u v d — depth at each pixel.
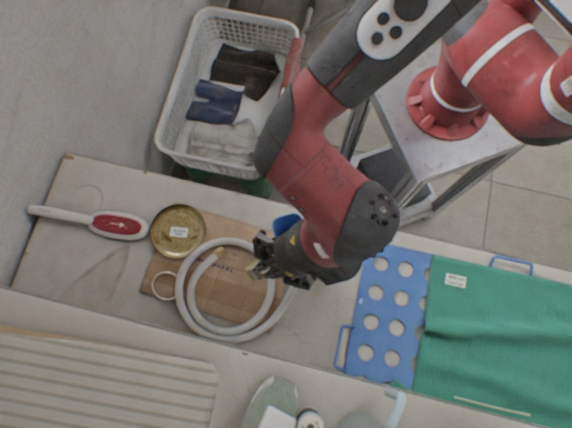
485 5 0.723
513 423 0.521
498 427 0.520
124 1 1.130
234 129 1.582
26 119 0.875
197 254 0.915
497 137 1.059
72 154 1.004
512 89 0.691
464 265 0.928
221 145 1.556
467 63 0.730
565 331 0.875
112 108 1.197
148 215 0.965
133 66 1.259
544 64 0.670
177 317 0.907
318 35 2.051
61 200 0.974
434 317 0.897
